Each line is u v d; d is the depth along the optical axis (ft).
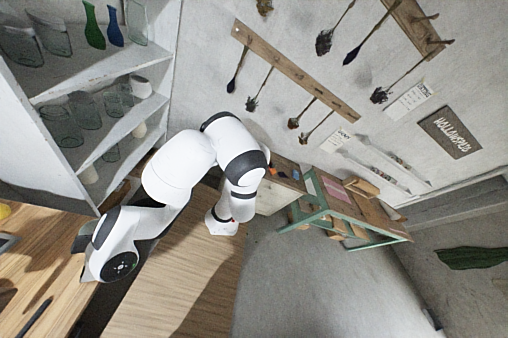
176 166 0.853
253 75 3.545
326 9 2.690
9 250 1.472
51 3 1.806
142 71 3.436
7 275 1.384
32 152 1.517
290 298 4.920
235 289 2.218
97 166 3.053
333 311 5.394
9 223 1.573
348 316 5.570
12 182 1.994
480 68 3.224
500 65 3.167
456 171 5.624
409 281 9.129
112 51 2.102
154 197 0.973
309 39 3.009
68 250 1.658
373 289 7.129
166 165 0.855
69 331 1.388
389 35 2.905
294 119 4.007
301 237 6.899
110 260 1.032
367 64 3.272
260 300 4.445
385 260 9.256
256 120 4.438
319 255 6.758
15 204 1.674
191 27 2.963
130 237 1.177
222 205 2.180
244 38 2.998
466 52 3.037
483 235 7.791
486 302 7.094
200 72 3.554
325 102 3.873
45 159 1.592
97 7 2.317
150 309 1.686
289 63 3.276
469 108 3.866
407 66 3.262
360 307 6.098
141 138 4.005
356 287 6.668
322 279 6.024
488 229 7.729
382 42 2.987
